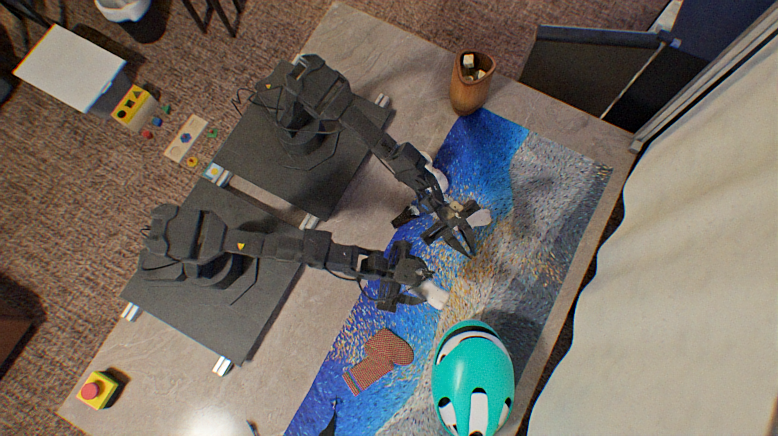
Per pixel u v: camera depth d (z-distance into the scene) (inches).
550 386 47.36
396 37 60.17
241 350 48.66
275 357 49.83
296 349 50.03
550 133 56.44
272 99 53.98
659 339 32.21
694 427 24.12
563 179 54.84
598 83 73.75
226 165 54.14
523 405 48.37
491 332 46.02
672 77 68.43
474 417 42.41
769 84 32.94
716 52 63.36
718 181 35.01
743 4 65.35
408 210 51.90
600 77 72.19
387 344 49.41
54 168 89.66
